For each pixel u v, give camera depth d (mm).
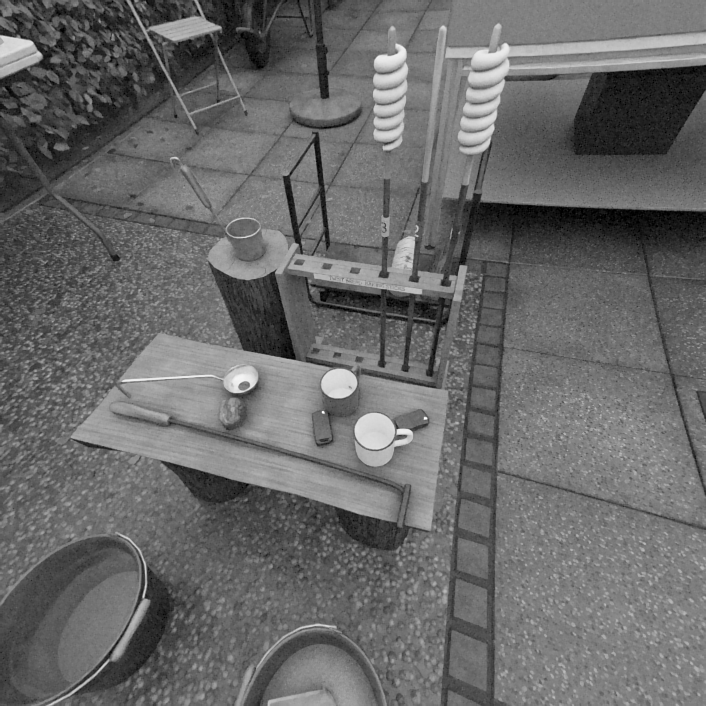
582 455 1271
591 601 1048
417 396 925
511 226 2024
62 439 1399
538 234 1969
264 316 1317
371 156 2557
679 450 1275
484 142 789
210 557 1142
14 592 912
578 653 991
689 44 1266
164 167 2566
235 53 3765
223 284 1275
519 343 1556
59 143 2550
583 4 1247
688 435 1311
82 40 2681
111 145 2750
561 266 1816
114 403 928
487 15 1306
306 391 947
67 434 1410
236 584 1098
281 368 997
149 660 1022
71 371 1584
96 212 2281
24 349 1665
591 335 1563
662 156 1846
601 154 1898
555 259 1848
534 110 2226
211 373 997
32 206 2314
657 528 1145
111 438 903
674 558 1103
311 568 1108
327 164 2527
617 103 1763
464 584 1072
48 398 1511
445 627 1021
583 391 1411
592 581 1072
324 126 2810
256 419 908
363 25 4076
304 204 2262
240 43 3915
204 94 3242
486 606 1043
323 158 2576
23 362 1623
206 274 1917
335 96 2915
